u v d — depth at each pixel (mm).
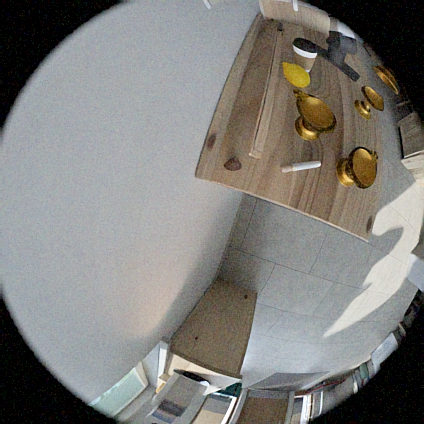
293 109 247
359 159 167
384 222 606
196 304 807
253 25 170
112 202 135
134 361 233
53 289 65
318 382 726
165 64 107
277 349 1021
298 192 270
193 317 689
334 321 802
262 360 1089
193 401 232
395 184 505
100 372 94
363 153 152
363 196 209
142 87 104
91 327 111
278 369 1019
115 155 118
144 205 188
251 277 1068
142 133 139
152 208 207
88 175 97
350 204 226
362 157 159
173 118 173
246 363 1165
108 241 142
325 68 176
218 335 597
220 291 992
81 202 97
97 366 95
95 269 126
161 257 272
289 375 953
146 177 174
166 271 309
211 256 708
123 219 158
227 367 397
